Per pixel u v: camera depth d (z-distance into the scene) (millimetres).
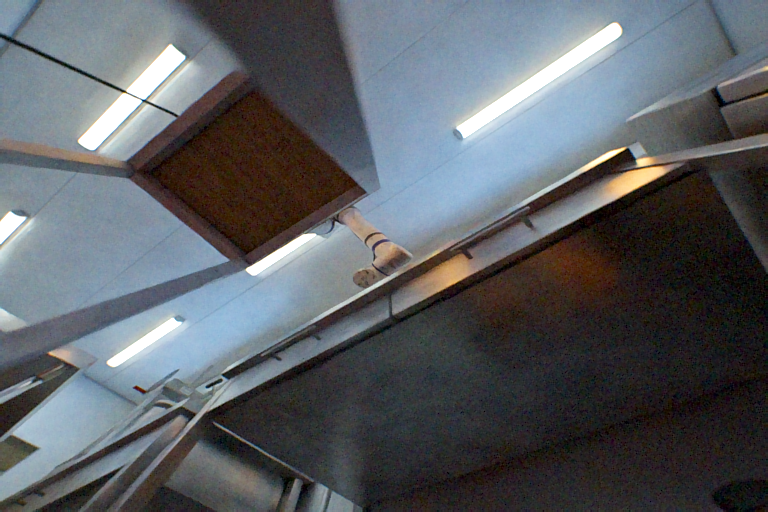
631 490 459
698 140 410
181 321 3048
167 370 3415
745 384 498
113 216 2652
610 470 497
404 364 472
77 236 2750
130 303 298
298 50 63
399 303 473
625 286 399
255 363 678
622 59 2021
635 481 466
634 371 458
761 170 378
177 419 735
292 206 529
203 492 685
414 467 580
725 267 382
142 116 2297
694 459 450
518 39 1999
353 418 529
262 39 55
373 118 2235
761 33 1816
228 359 3306
